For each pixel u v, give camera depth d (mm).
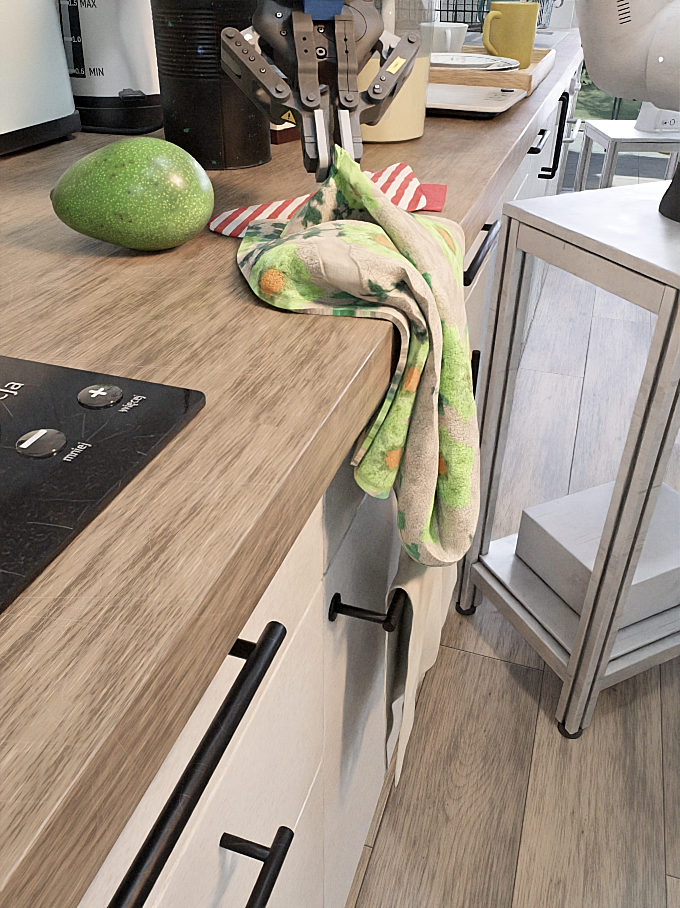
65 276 459
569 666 1178
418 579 594
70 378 338
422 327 411
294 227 463
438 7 2016
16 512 256
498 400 1204
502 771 1187
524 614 1280
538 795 1153
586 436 2025
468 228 601
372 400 396
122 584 235
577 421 2091
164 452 298
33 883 169
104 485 270
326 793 678
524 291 1113
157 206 457
